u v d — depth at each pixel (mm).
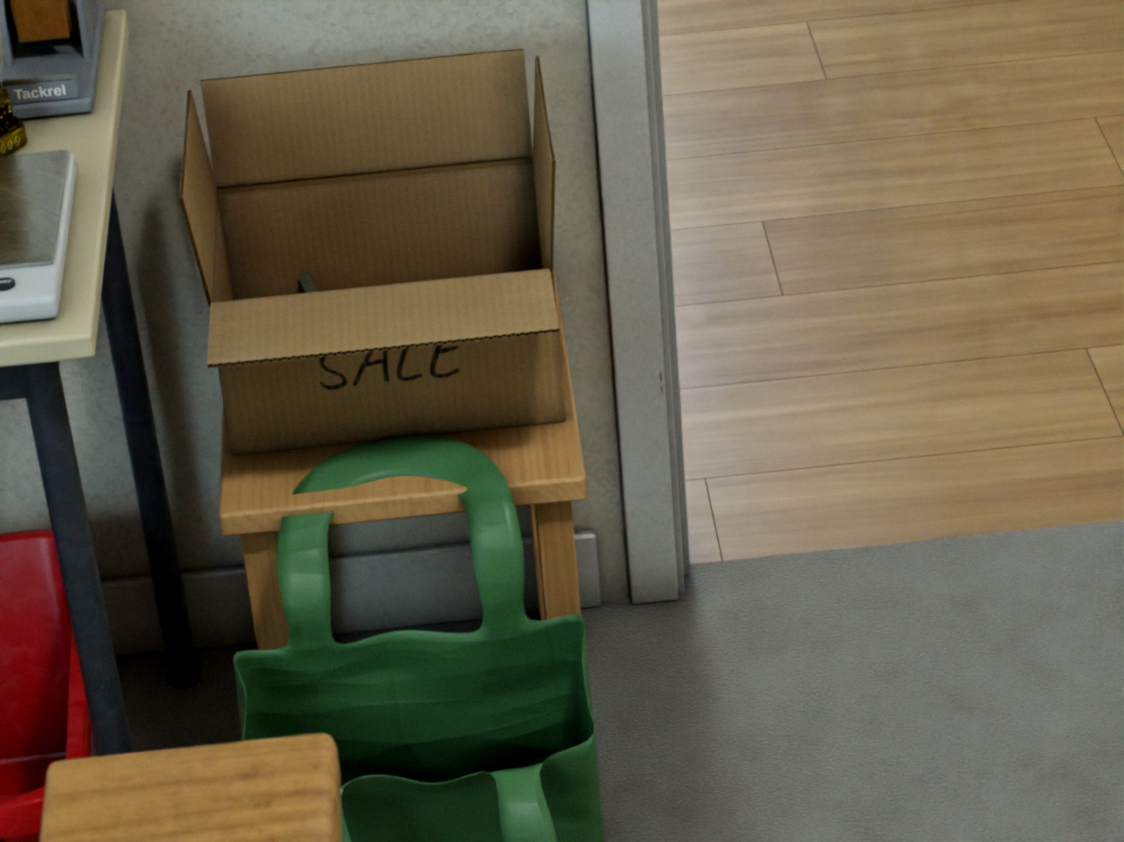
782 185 3883
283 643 2666
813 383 3476
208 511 3047
